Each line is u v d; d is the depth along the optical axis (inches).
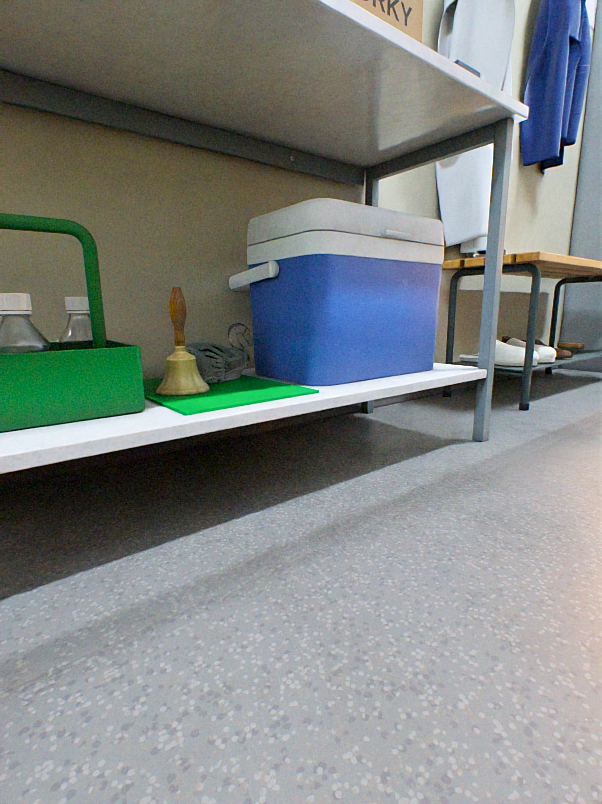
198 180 33.23
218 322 36.12
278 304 29.82
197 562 19.47
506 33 44.46
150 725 11.82
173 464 32.01
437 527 22.33
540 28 56.18
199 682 13.17
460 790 10.13
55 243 28.06
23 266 27.19
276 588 17.58
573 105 59.32
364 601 16.74
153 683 13.15
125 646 14.62
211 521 23.25
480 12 45.77
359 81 26.22
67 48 22.61
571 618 15.69
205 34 21.60
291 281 28.25
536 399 53.18
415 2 26.76
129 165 30.06
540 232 68.34
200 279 34.56
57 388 19.04
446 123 32.31
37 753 11.10
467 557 19.61
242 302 37.24
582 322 75.61
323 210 25.80
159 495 26.63
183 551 20.38
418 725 11.73
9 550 20.64
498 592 17.17
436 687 12.90
